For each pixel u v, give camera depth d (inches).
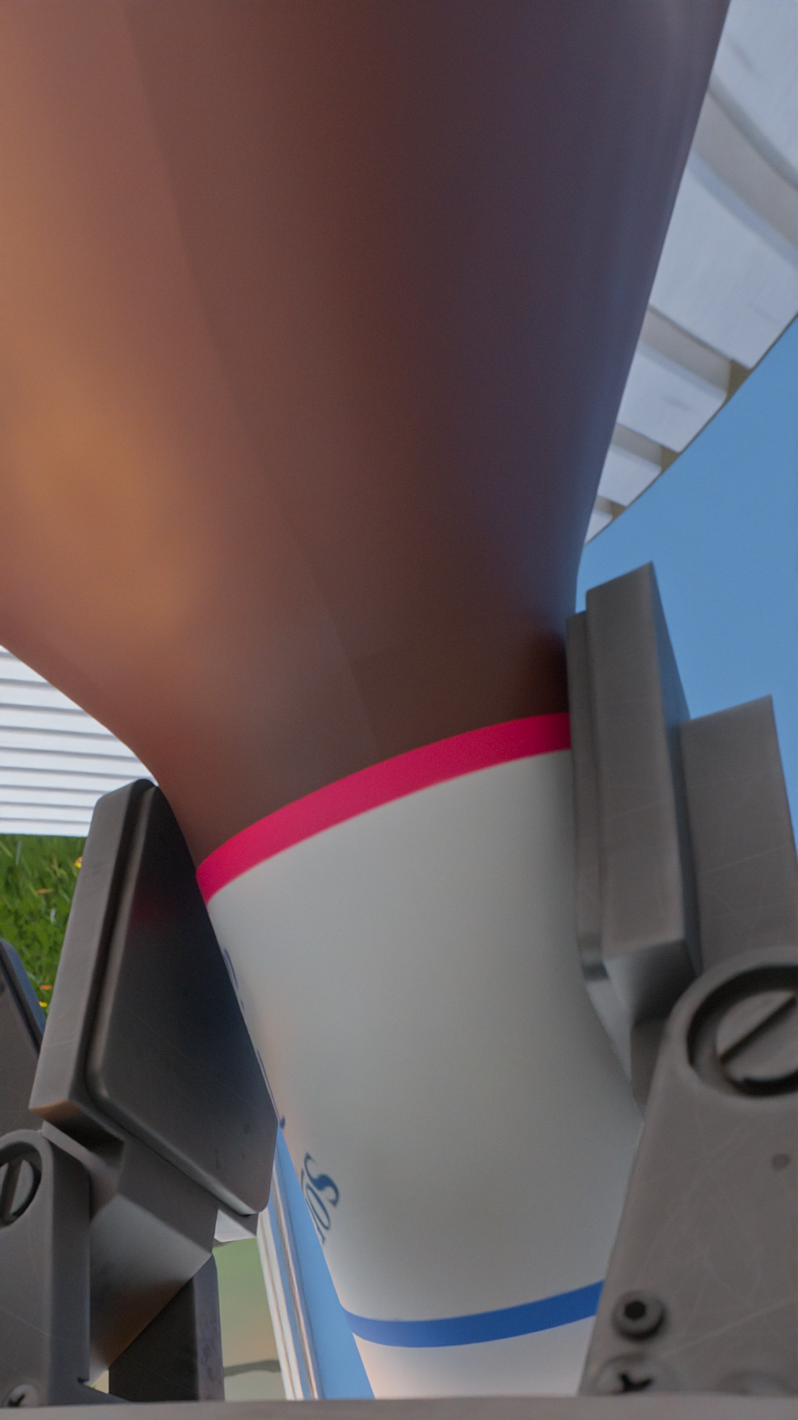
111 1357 4.09
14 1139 3.61
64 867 135.23
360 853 3.02
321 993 3.27
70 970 3.61
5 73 2.14
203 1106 3.92
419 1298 3.55
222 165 2.17
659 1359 2.08
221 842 3.32
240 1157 4.13
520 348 2.59
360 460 2.49
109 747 29.97
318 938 3.19
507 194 2.44
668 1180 2.21
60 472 2.53
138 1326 4.06
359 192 2.25
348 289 2.30
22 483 2.58
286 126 2.17
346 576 2.69
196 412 2.38
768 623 20.18
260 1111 4.31
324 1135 3.54
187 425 2.41
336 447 2.45
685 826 2.61
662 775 2.47
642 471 21.24
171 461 2.47
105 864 3.72
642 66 2.74
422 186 2.31
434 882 3.00
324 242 2.25
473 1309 3.45
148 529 2.63
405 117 2.25
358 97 2.21
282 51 2.14
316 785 3.00
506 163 2.42
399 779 2.92
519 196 2.46
